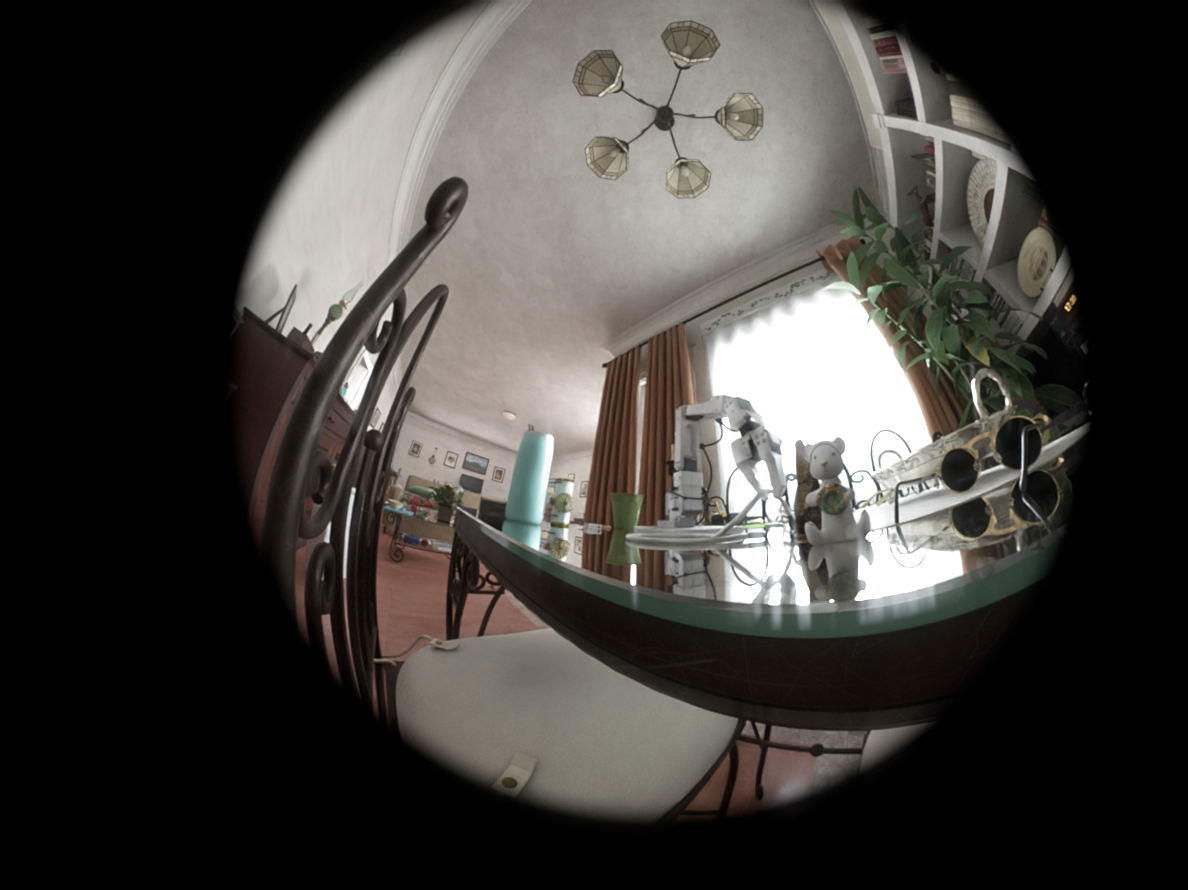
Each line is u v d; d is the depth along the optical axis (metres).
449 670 0.108
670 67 0.569
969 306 0.411
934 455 0.186
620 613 0.081
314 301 0.542
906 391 0.769
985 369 0.130
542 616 0.103
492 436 5.897
